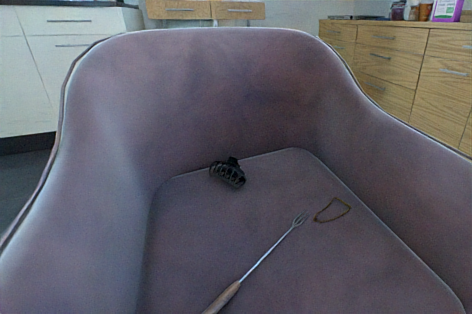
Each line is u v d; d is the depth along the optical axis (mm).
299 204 441
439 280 319
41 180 260
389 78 1550
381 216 421
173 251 352
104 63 405
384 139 420
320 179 509
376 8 2168
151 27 1879
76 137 308
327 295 297
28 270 182
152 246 361
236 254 348
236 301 291
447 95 1196
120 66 432
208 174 523
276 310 282
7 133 1300
